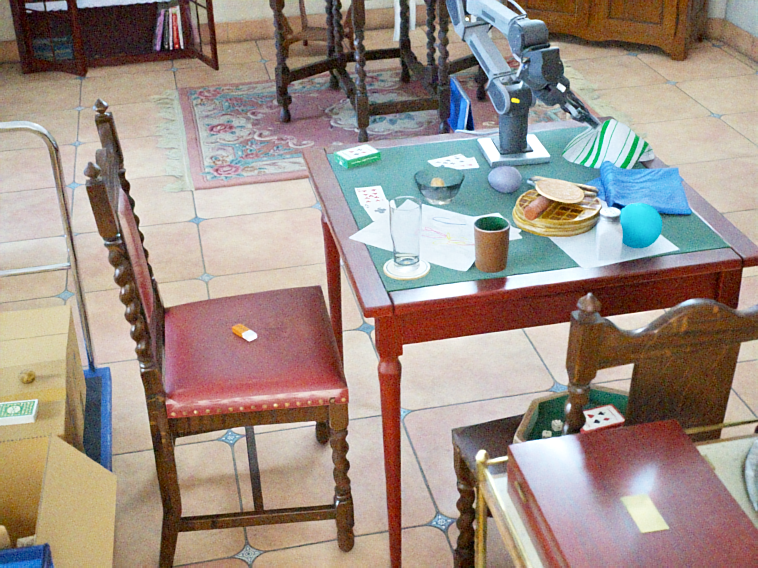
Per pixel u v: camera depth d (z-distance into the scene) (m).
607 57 5.609
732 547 1.377
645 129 4.749
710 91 5.133
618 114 4.898
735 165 4.390
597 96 5.108
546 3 5.715
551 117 4.860
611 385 3.099
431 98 4.622
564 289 2.125
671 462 1.525
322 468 2.819
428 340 2.171
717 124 4.774
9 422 2.268
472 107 4.998
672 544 1.385
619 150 2.557
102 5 5.600
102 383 2.885
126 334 3.416
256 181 4.373
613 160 2.550
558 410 2.183
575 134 2.767
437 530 2.606
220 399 2.311
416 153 2.692
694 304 1.644
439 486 2.744
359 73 4.486
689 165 4.404
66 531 1.817
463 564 2.318
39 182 4.454
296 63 5.677
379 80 5.361
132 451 2.906
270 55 5.806
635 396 1.707
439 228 2.331
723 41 5.768
